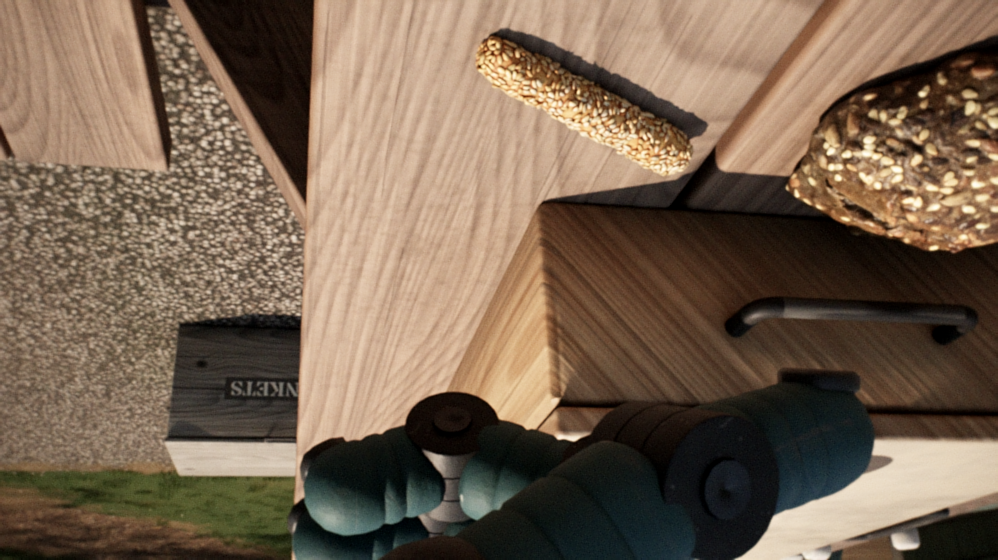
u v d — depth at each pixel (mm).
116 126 853
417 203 372
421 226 390
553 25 278
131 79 792
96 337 2501
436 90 305
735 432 90
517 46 281
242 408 2375
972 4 277
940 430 359
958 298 391
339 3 266
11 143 872
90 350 2587
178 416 2336
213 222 1947
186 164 1739
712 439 88
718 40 287
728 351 359
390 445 117
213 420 2348
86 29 733
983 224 313
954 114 292
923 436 357
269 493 4351
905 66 304
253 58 676
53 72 779
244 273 2177
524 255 391
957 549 5647
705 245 378
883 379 367
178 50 1442
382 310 471
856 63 301
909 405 365
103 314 2362
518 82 281
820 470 95
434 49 286
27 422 3180
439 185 360
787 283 378
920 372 372
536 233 373
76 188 1801
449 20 274
